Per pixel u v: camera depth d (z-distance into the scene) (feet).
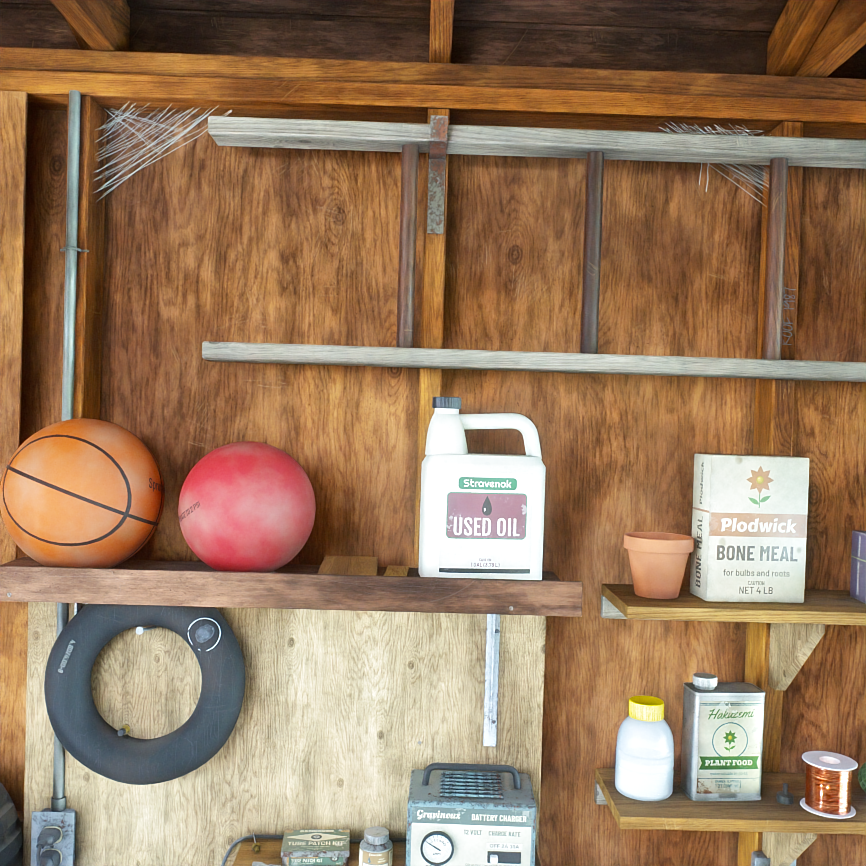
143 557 5.463
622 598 4.766
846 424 5.515
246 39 5.414
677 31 5.432
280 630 5.151
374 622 5.159
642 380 5.491
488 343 5.472
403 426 5.473
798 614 4.575
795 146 4.891
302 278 5.446
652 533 5.047
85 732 4.861
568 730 5.524
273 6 5.319
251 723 5.158
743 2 5.205
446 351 4.882
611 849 5.542
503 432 5.483
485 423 4.709
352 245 5.447
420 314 5.462
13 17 5.390
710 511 4.746
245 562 4.478
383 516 5.481
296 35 5.418
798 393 5.507
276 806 5.170
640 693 5.527
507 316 5.470
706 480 4.800
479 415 4.718
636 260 5.476
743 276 5.488
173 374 5.445
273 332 5.450
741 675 5.534
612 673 5.522
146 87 5.122
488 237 5.459
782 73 5.324
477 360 4.885
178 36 5.407
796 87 5.183
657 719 4.824
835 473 5.520
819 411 5.511
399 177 5.444
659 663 5.525
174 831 5.163
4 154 5.087
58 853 5.040
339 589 4.235
